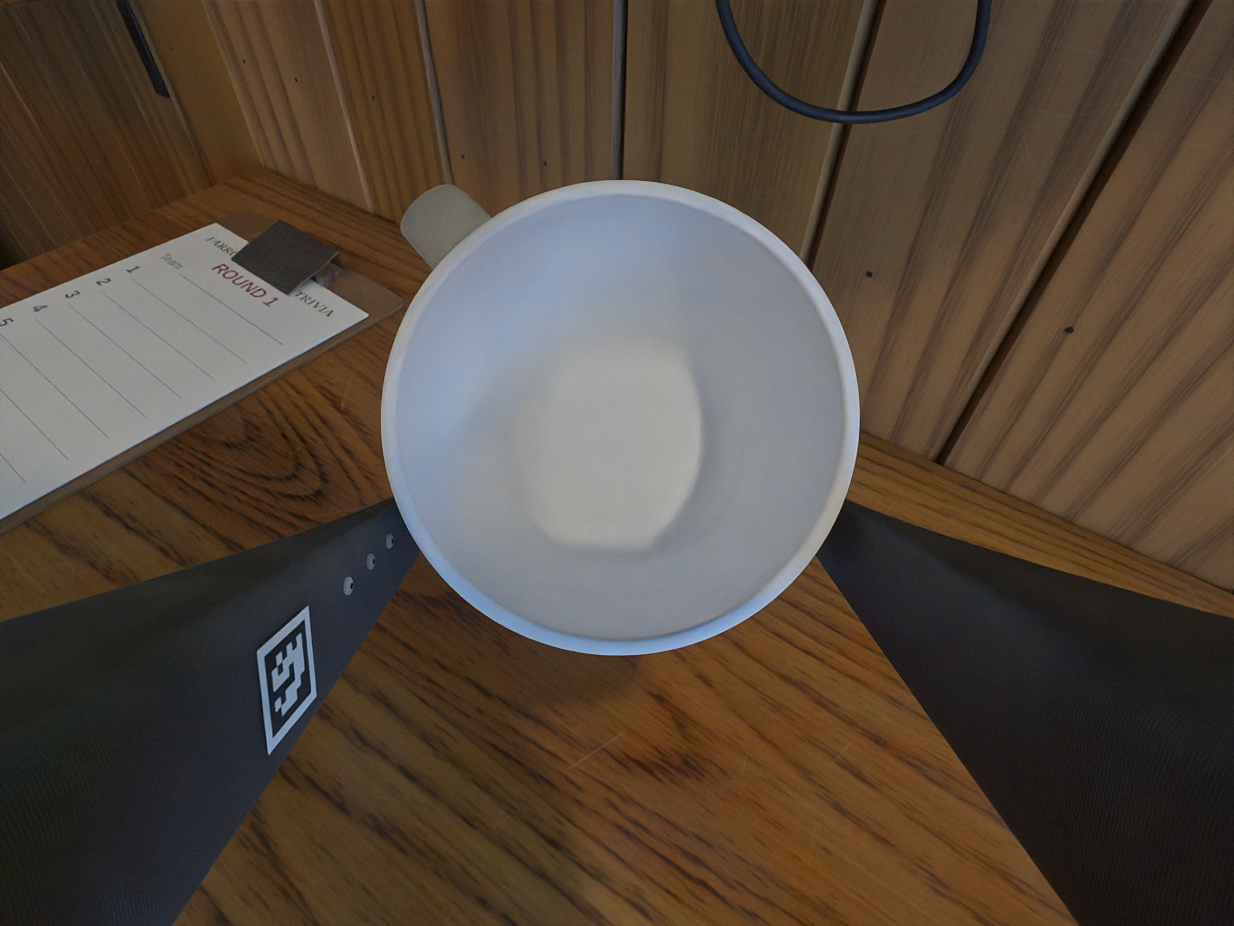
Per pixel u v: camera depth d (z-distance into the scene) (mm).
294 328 495
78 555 363
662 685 321
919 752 302
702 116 382
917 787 292
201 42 628
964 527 389
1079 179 296
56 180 1110
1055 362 350
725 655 332
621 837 277
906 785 293
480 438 167
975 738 76
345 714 308
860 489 407
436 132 516
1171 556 376
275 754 77
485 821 280
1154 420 338
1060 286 327
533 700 315
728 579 139
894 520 109
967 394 392
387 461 118
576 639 114
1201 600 359
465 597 116
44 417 427
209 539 372
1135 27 257
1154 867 51
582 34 394
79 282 528
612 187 120
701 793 289
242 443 422
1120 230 299
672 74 377
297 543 93
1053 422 370
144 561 362
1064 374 351
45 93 917
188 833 61
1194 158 270
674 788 290
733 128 375
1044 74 282
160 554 365
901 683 324
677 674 325
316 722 306
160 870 57
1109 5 258
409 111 519
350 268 553
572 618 130
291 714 80
